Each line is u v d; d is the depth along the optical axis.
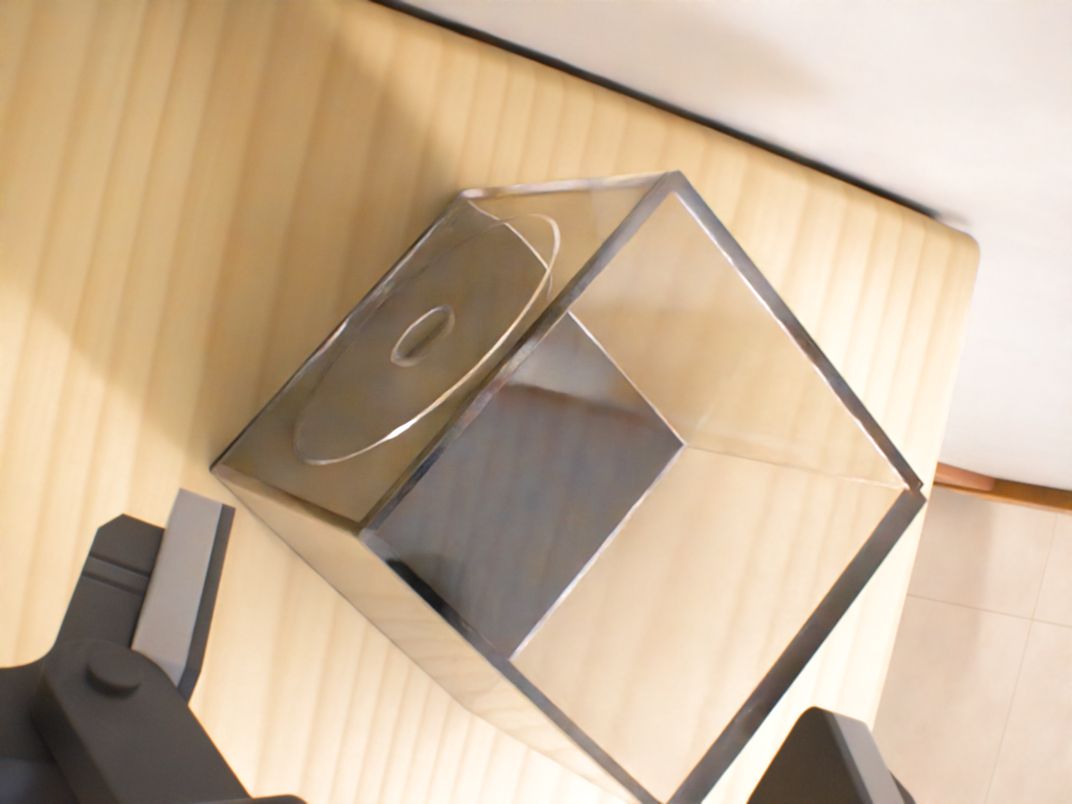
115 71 0.264
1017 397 0.735
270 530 0.286
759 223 0.334
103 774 0.113
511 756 0.316
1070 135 0.275
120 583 0.148
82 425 0.268
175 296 0.274
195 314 0.276
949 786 1.649
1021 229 0.366
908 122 0.297
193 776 0.118
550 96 0.307
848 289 0.348
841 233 0.346
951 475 1.453
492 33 0.308
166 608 0.141
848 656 0.358
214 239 0.276
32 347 0.262
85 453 0.268
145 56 0.267
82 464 0.268
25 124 0.258
